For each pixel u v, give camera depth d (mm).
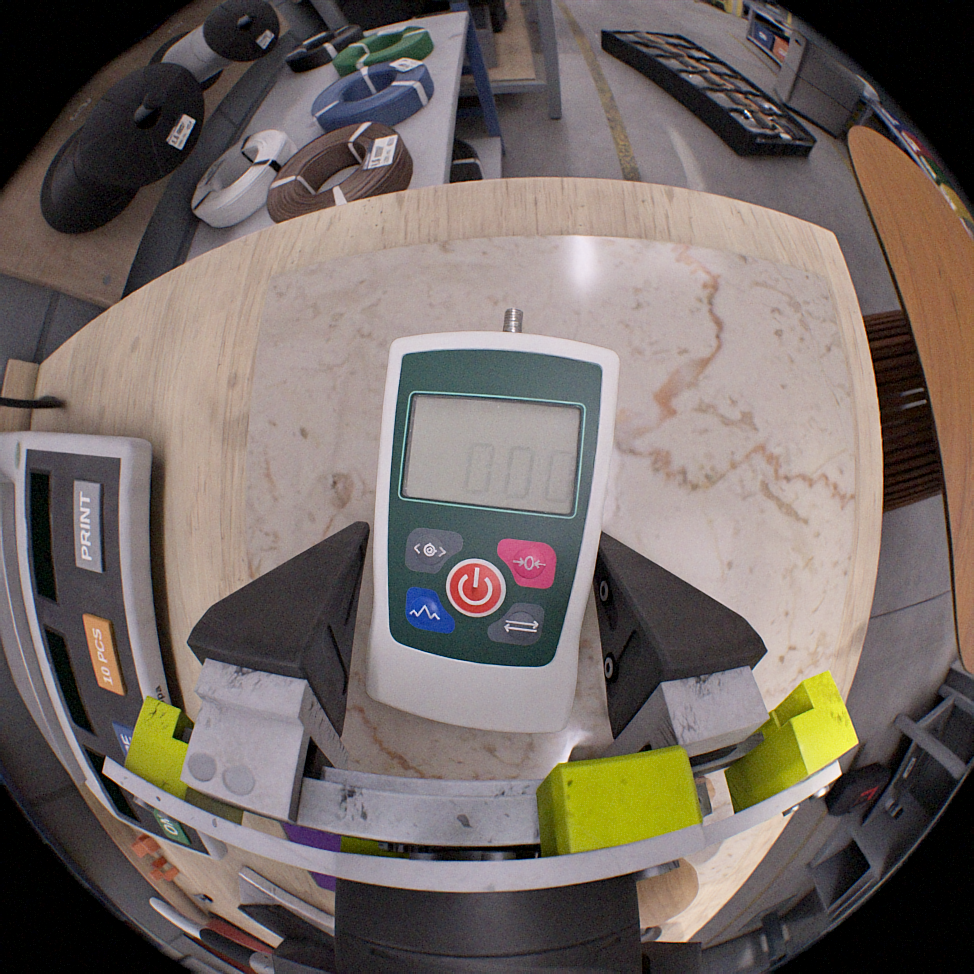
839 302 117
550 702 101
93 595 131
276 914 143
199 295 168
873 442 115
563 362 101
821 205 848
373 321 147
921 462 468
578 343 101
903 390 472
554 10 1001
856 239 822
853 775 746
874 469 115
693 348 128
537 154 1032
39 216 118
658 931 109
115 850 155
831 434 118
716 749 61
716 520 127
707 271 126
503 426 107
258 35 198
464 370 105
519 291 138
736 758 65
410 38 357
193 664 167
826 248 117
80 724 117
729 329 125
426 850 60
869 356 115
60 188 115
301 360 152
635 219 134
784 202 885
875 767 711
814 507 119
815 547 119
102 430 184
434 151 399
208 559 164
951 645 682
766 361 123
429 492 110
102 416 185
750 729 58
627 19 929
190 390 167
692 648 69
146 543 153
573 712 134
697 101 839
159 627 172
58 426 204
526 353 103
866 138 184
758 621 123
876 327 555
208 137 391
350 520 147
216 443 163
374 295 147
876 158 189
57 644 118
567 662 100
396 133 350
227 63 226
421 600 106
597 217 136
